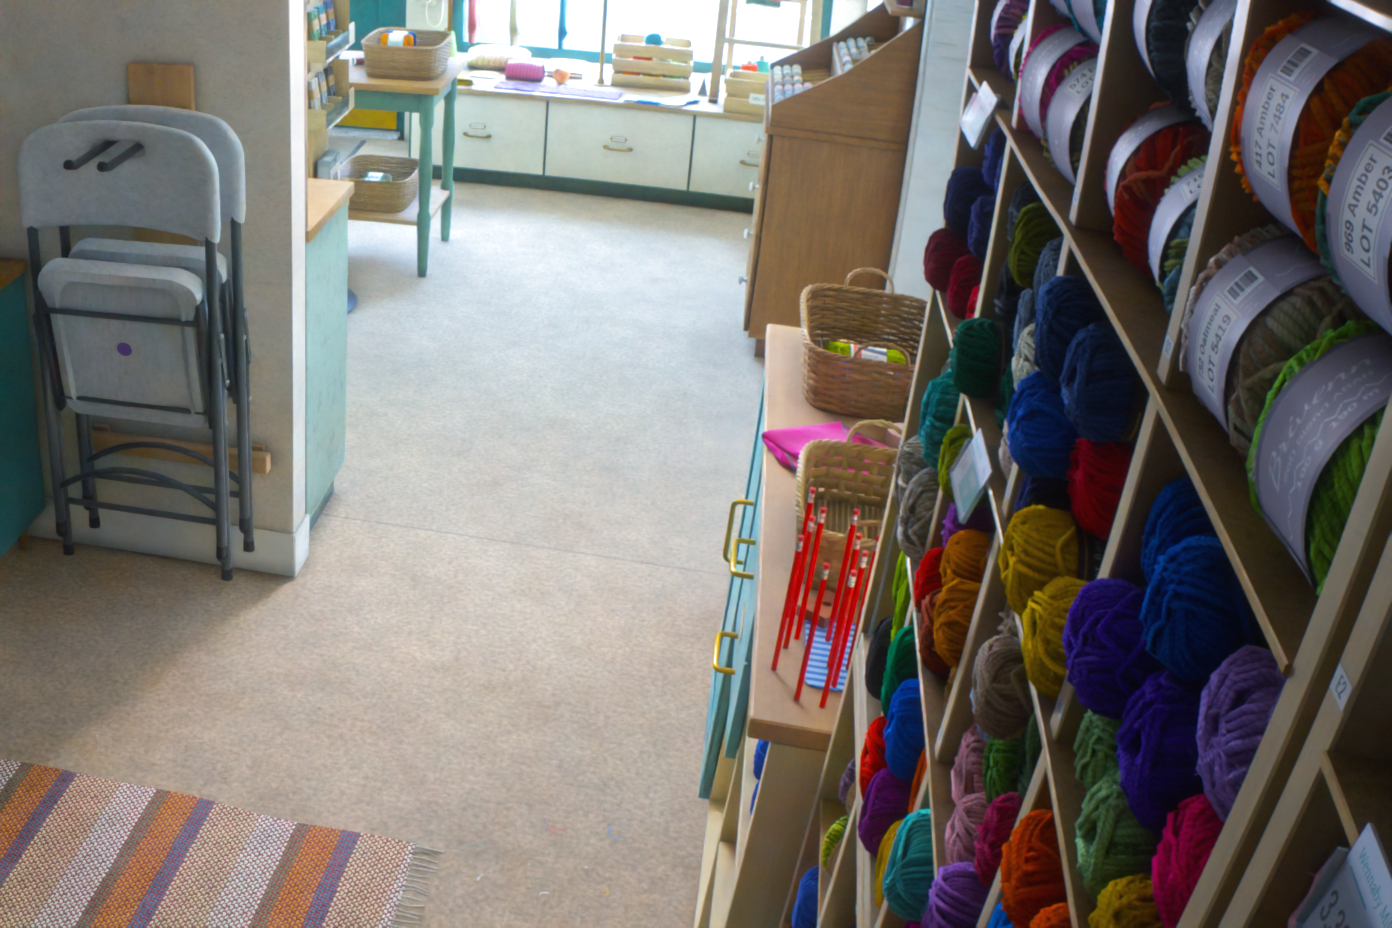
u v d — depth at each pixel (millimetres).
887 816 1149
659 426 4328
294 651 3395
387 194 5387
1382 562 351
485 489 4022
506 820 2870
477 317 5092
